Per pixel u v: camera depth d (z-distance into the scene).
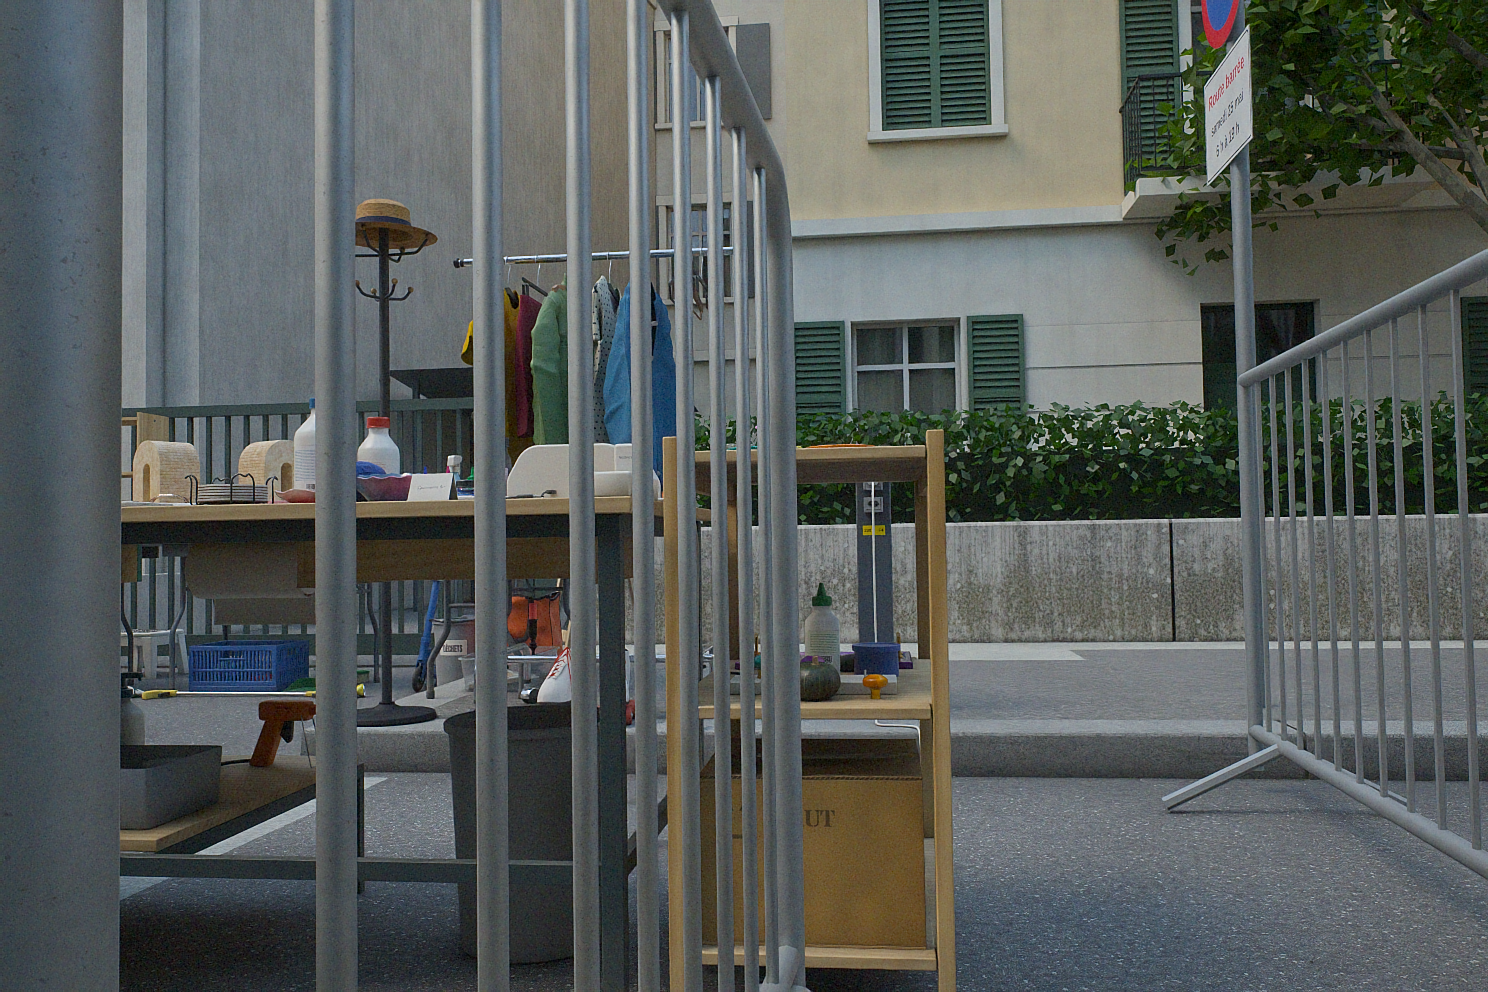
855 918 1.556
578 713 0.619
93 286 0.245
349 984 0.366
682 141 0.888
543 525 1.591
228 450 6.761
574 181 0.630
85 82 0.244
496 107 0.505
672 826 1.560
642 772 0.744
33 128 0.236
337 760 0.366
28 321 0.234
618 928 1.553
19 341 0.233
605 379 3.594
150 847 1.670
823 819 1.566
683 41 0.891
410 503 1.588
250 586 2.279
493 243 0.501
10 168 0.234
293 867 1.615
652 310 4.042
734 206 1.145
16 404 0.232
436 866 1.591
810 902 1.564
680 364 0.882
